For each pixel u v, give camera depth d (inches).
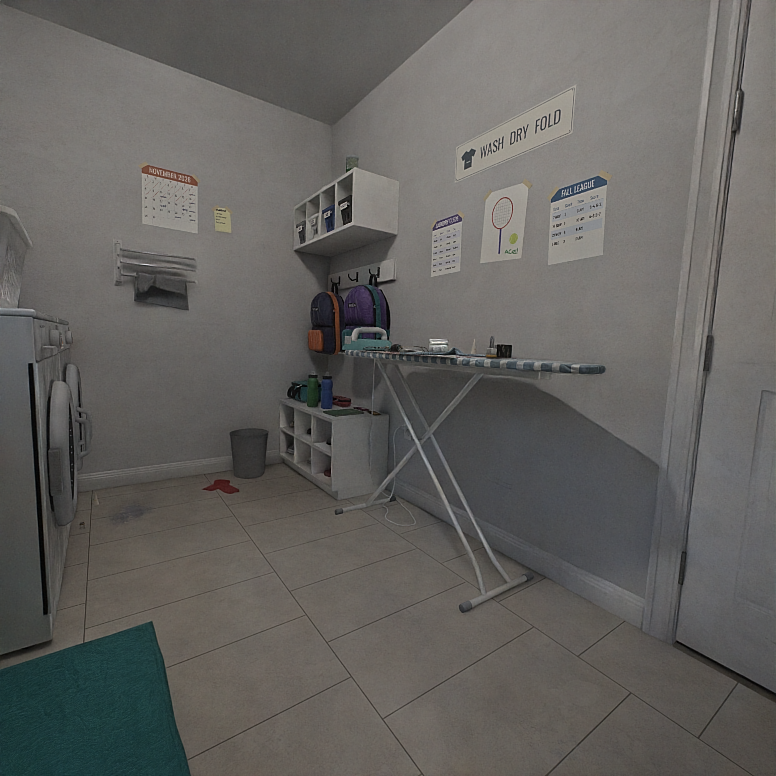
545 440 64.70
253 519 81.99
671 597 50.49
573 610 56.87
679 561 49.75
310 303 120.60
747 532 44.82
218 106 101.09
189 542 71.99
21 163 81.98
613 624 54.25
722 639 46.77
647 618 52.55
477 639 50.63
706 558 47.76
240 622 52.21
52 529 49.79
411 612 55.28
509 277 69.28
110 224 91.30
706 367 46.70
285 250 114.61
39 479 44.80
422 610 55.78
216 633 50.13
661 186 50.22
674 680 45.33
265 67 93.78
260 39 85.05
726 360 45.59
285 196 112.97
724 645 46.64
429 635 51.04
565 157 60.31
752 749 37.71
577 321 59.67
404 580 62.68
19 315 42.46
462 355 65.73
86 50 85.78
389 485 99.97
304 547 71.62
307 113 112.24
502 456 71.83
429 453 88.02
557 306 62.20
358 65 92.03
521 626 53.25
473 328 76.37
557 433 62.94
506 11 67.91
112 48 88.18
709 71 45.32
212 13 78.64
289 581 61.41
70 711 38.93
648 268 51.72
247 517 82.81
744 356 44.30
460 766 35.30
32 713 38.59
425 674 44.99
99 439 94.46
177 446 104.12
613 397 55.83
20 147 81.65
